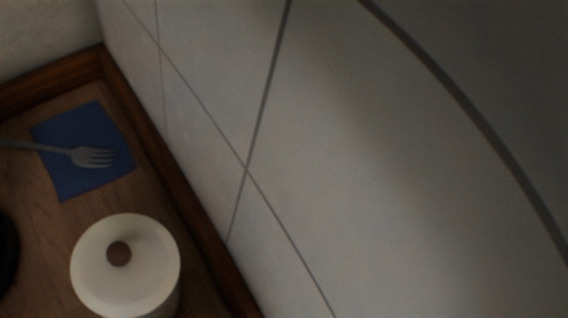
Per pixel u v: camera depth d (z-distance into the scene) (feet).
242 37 0.522
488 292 0.314
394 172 0.379
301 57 0.423
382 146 0.376
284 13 0.400
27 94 1.566
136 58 1.171
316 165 0.528
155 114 1.315
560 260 0.219
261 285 1.080
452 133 0.277
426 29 0.241
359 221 0.491
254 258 1.029
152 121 1.417
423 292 0.419
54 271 1.423
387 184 0.400
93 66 1.607
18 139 1.599
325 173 0.515
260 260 0.987
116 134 1.589
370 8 0.281
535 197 0.222
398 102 0.320
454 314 0.377
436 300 0.400
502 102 0.213
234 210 1.000
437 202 0.336
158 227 1.027
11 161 1.565
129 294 0.964
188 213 1.338
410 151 0.339
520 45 0.174
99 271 0.977
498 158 0.242
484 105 0.230
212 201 1.162
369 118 0.373
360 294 0.575
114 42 1.355
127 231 1.010
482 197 0.277
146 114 1.430
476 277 0.323
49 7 1.263
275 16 0.420
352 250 0.542
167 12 0.728
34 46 1.412
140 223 1.022
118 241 0.921
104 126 1.603
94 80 1.695
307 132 0.505
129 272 0.972
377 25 0.287
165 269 0.986
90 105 1.640
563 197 0.197
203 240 1.308
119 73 1.499
